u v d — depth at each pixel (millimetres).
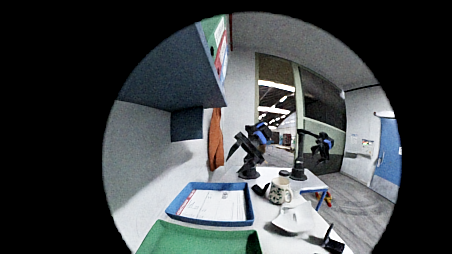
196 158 667
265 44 1072
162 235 131
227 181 702
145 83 54
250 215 298
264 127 351
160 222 155
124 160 86
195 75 116
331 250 105
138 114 115
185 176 486
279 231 228
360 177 1731
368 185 1323
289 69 1882
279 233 220
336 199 1364
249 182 700
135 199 111
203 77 132
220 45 123
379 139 861
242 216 290
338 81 1599
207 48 59
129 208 76
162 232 141
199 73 114
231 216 286
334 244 113
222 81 268
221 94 244
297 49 1018
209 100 279
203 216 265
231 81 1548
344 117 3662
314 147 395
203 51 58
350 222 688
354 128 1879
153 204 190
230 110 1766
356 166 1953
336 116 2421
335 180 2218
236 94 1670
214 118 855
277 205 357
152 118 189
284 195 351
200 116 335
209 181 982
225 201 367
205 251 142
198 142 698
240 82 1585
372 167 1222
